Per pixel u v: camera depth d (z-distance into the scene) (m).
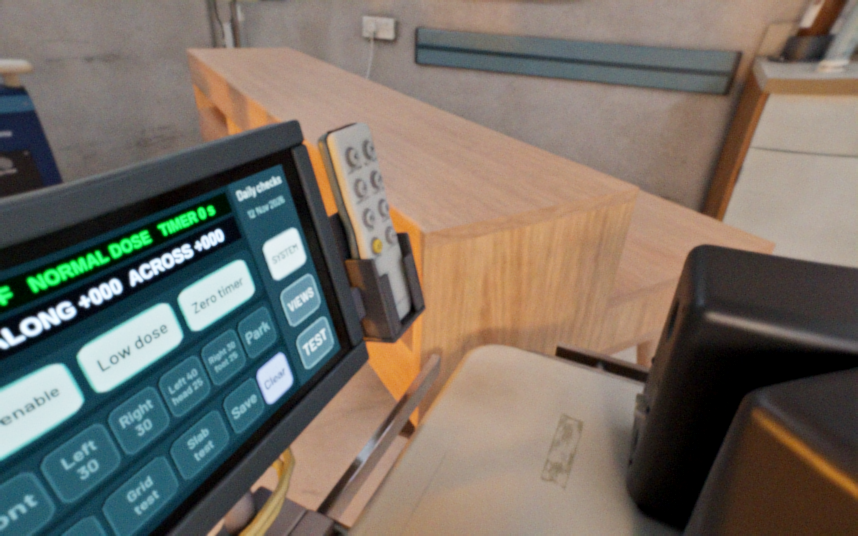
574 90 2.344
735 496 0.243
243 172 0.332
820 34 1.790
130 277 0.267
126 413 0.264
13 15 2.238
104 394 0.256
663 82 2.165
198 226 0.302
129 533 0.266
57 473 0.238
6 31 2.227
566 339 0.721
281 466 0.386
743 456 0.235
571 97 2.362
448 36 2.459
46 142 1.356
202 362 0.304
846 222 1.638
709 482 0.258
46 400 0.234
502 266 0.589
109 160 2.676
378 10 2.574
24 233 0.225
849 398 0.227
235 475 0.322
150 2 2.682
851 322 0.277
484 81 2.498
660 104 2.224
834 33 1.911
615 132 2.346
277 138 0.353
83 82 2.483
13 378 0.226
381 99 1.052
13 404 0.224
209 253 0.308
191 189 0.299
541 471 0.405
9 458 0.226
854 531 0.201
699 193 2.308
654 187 2.376
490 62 2.427
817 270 0.326
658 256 0.850
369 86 1.167
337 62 2.792
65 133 2.463
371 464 0.446
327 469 1.375
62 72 2.401
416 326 0.577
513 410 0.461
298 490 1.317
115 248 0.260
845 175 1.590
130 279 0.267
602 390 0.489
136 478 0.269
